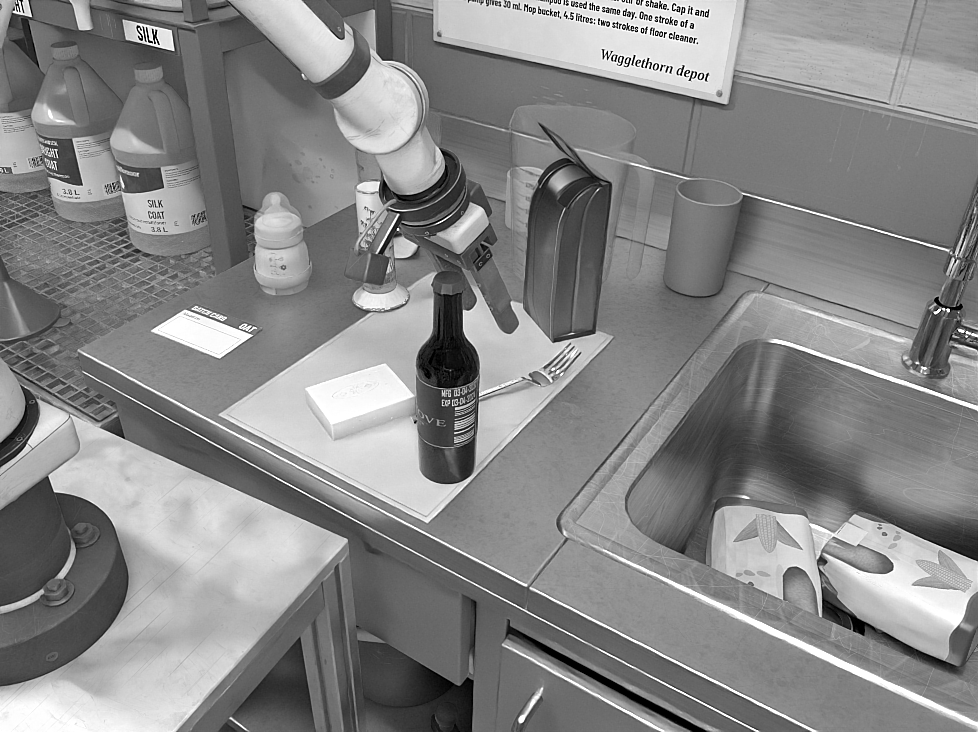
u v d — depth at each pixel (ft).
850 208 3.375
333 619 2.625
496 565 2.339
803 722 1.971
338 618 2.654
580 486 2.604
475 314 3.367
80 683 2.122
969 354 3.267
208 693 2.121
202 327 3.226
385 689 4.373
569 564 2.350
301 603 2.415
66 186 4.806
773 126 3.392
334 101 1.948
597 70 3.663
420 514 2.478
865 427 3.244
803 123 3.322
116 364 3.029
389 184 2.182
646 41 3.483
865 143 3.228
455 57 4.053
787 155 3.416
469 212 2.271
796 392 3.341
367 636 3.907
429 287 3.524
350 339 3.197
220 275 3.562
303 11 1.781
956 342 3.021
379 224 3.205
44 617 2.102
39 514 2.089
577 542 2.414
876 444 3.248
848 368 3.182
